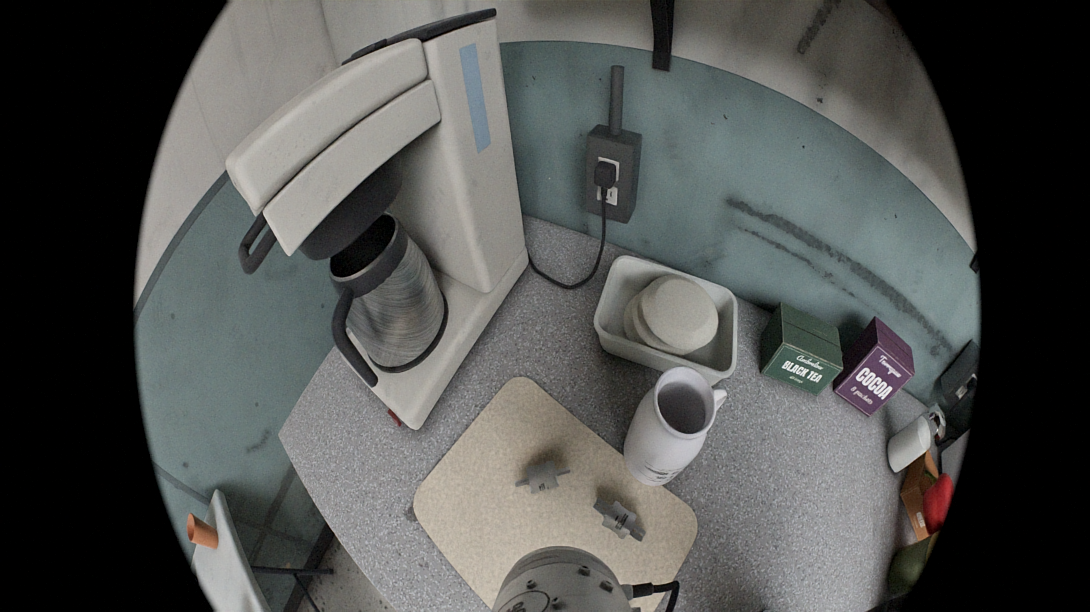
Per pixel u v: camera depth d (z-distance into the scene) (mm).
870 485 259
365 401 413
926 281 212
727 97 299
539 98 439
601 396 405
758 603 228
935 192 145
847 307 353
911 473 222
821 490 284
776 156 307
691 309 385
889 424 299
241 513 526
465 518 321
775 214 358
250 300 552
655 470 290
